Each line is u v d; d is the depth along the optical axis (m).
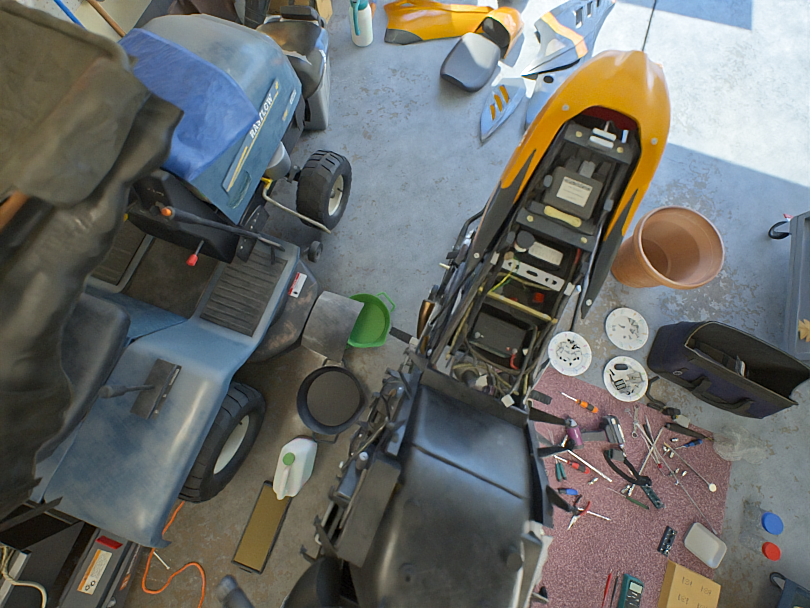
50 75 0.660
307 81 1.507
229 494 1.498
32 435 0.668
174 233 1.222
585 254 0.875
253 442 1.496
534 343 0.943
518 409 0.938
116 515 0.930
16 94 0.667
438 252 1.759
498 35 1.953
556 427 1.581
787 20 2.135
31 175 0.540
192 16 1.145
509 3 2.121
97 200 0.625
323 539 0.709
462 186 1.843
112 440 0.974
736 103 1.994
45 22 0.646
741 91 2.013
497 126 1.886
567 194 0.852
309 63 1.498
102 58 0.596
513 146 1.903
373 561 0.610
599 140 0.806
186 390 1.013
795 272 1.588
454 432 0.788
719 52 2.071
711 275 1.424
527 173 0.863
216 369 1.058
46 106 0.654
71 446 0.967
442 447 0.738
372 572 0.602
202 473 1.122
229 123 1.012
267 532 1.446
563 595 1.436
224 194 1.110
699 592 1.412
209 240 1.166
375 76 1.984
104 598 1.285
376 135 1.900
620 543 1.483
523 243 0.865
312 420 1.542
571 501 1.515
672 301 1.728
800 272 1.568
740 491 1.542
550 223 0.864
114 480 0.949
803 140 1.949
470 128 1.922
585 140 0.823
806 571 1.478
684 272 1.556
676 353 1.507
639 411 1.604
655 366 1.596
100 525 0.944
